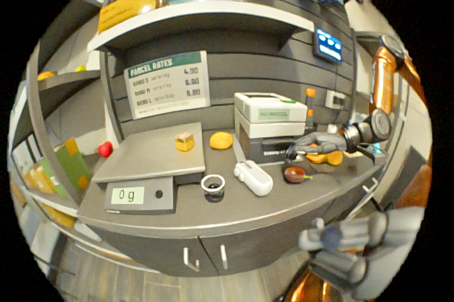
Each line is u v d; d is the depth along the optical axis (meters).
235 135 0.469
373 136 0.129
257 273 0.662
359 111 0.574
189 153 0.289
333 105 0.487
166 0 0.218
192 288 0.581
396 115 0.185
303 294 0.297
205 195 0.244
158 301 0.440
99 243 0.399
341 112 0.544
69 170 0.214
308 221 0.266
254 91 0.464
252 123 0.266
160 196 0.214
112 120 0.418
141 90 0.397
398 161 0.435
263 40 0.354
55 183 0.179
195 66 0.387
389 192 0.499
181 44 0.340
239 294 0.534
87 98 0.363
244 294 0.529
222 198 0.238
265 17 0.212
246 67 0.412
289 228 0.258
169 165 0.254
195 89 0.431
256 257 0.377
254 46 0.368
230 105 0.486
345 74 0.416
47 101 0.159
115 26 0.147
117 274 0.534
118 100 0.408
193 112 0.481
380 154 0.098
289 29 0.259
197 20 0.239
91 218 0.175
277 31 0.300
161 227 0.190
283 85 0.457
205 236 0.213
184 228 0.191
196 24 0.266
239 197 0.242
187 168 0.243
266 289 0.536
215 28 0.313
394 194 0.417
